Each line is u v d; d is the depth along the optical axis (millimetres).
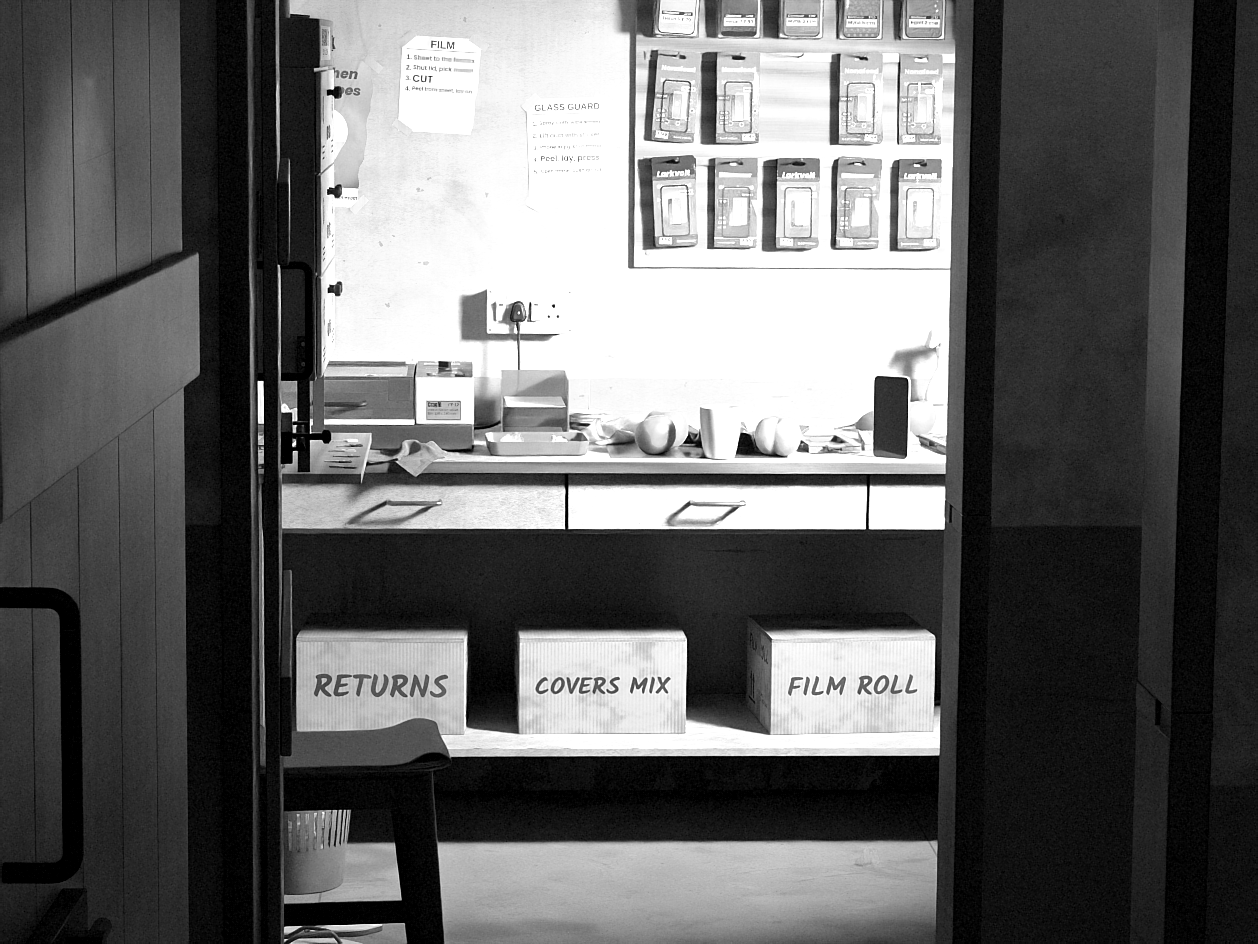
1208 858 2680
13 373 1791
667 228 6808
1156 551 2715
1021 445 3773
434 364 6638
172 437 2509
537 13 6776
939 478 6358
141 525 2355
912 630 6622
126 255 2274
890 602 6982
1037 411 3768
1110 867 3846
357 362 6643
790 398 6911
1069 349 3760
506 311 6809
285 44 5542
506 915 5990
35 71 1925
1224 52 2587
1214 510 2637
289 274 5595
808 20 6739
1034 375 3762
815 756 7019
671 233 6810
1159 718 2721
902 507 6362
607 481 6326
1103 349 3762
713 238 6843
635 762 7001
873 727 6568
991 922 3848
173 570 2521
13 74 1857
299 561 6906
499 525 6327
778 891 6178
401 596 6927
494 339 6863
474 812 6792
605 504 6332
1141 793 2774
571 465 6290
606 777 7002
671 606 6959
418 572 6922
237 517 3734
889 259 6868
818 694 6543
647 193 6823
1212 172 2600
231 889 3793
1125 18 3712
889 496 6358
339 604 6922
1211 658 2653
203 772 3776
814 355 6901
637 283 6862
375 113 6787
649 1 6770
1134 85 3723
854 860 6419
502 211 6827
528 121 6804
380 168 6803
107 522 2202
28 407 1836
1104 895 3850
